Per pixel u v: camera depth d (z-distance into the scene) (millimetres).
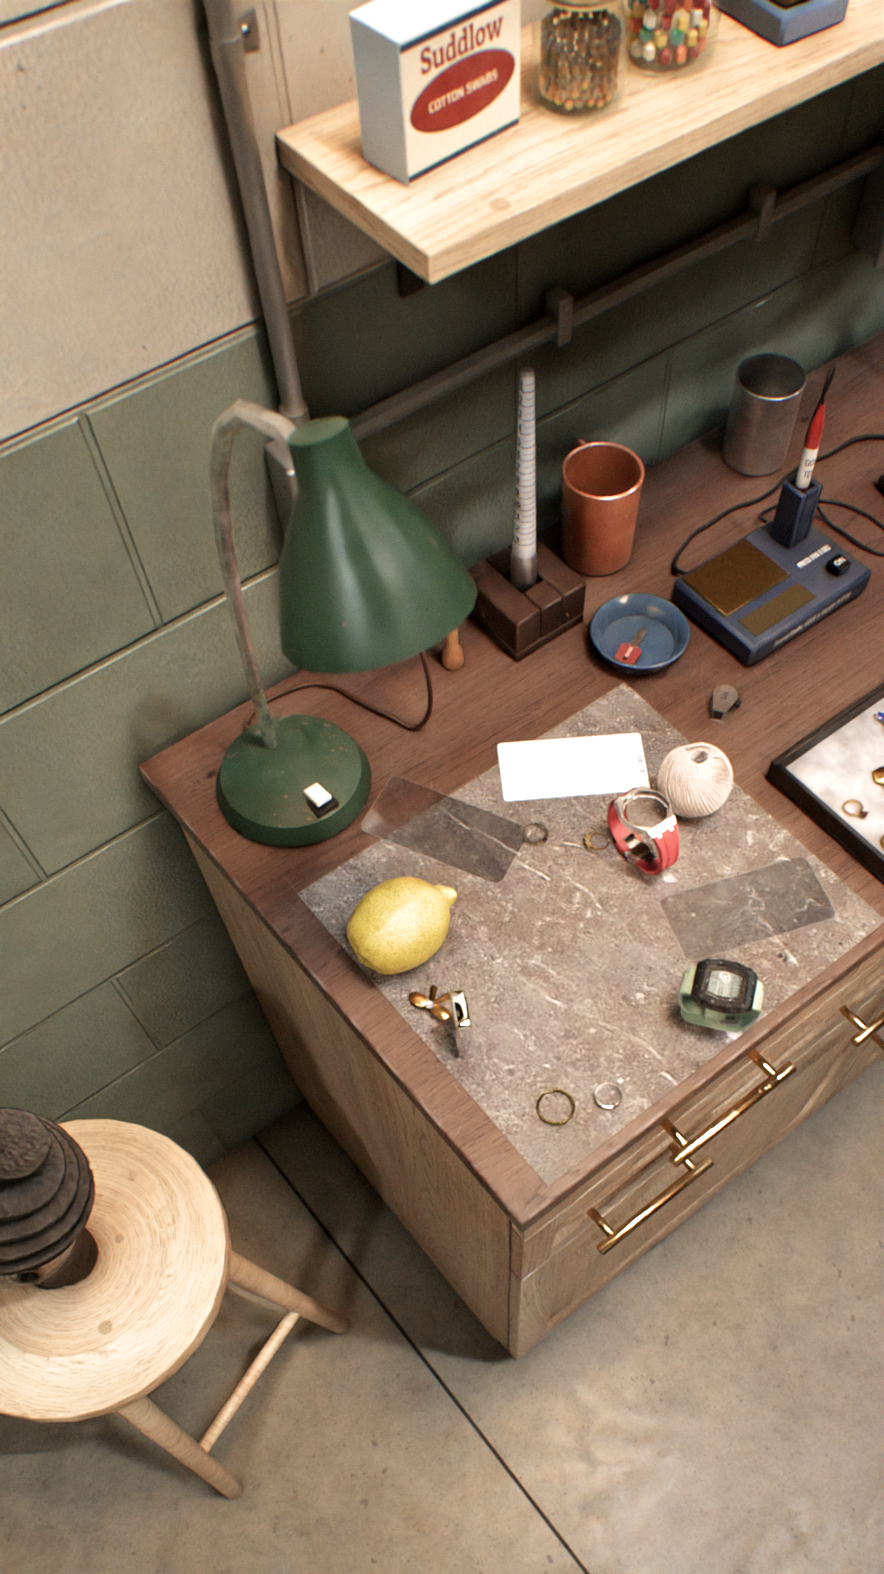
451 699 1088
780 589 1108
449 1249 1466
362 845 1018
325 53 716
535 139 729
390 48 644
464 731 1072
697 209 1012
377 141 699
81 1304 1126
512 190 706
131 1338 1112
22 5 601
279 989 1293
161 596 943
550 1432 1669
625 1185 1147
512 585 1087
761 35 780
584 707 1084
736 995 889
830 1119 1875
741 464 1207
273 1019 1517
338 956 970
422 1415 1678
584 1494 1634
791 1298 1752
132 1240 1153
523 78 758
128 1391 1092
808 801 1019
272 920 985
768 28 771
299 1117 1872
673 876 1004
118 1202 1169
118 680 979
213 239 756
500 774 1049
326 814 1004
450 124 696
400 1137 1220
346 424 578
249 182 724
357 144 725
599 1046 935
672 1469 1648
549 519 1196
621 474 1119
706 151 971
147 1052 1457
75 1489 1634
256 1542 1606
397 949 910
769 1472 1647
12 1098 1336
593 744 1064
